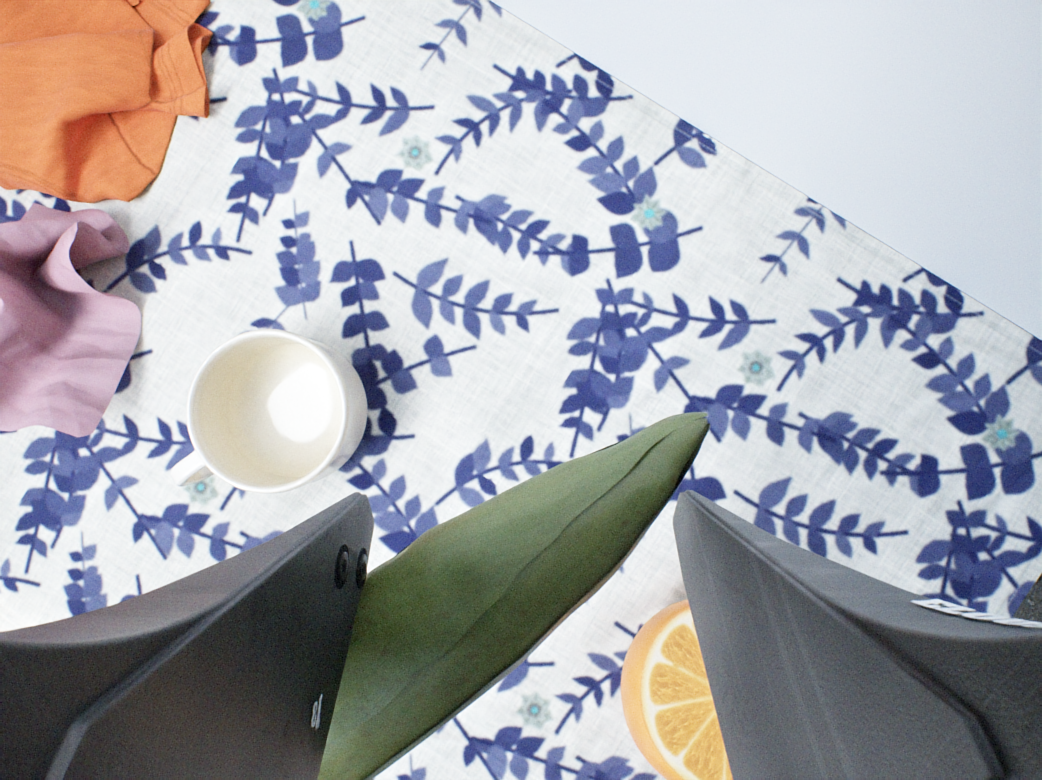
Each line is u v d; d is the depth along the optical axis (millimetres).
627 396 420
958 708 58
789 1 280
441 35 428
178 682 70
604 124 423
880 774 69
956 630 64
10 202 438
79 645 57
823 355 416
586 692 418
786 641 91
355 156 429
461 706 136
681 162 421
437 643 130
